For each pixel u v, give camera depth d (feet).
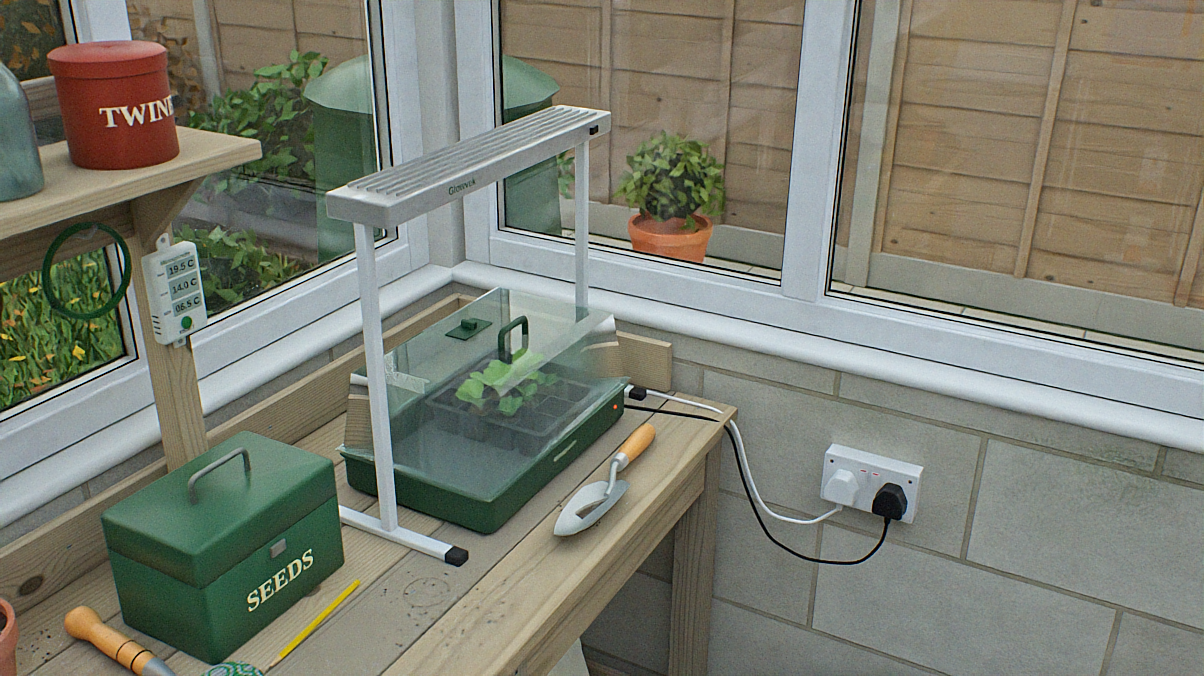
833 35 4.920
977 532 5.323
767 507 5.886
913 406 5.241
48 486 4.212
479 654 3.899
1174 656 5.062
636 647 6.774
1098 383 4.916
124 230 4.010
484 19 5.828
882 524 5.571
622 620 6.746
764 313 5.624
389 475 4.412
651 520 5.072
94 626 3.888
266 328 5.330
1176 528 4.834
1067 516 5.064
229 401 4.956
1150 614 5.043
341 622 4.051
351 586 4.213
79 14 4.136
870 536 5.633
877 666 5.920
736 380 5.682
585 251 5.522
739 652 6.371
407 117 5.950
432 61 6.022
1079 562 5.120
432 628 4.025
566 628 4.465
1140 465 4.809
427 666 3.840
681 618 6.078
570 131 4.881
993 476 5.172
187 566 3.658
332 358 5.589
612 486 4.858
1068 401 4.914
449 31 5.985
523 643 3.960
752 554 6.055
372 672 3.810
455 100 6.170
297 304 5.490
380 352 4.184
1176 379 4.744
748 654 6.343
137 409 4.732
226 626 3.822
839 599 5.878
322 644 3.940
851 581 5.796
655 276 5.868
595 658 6.994
